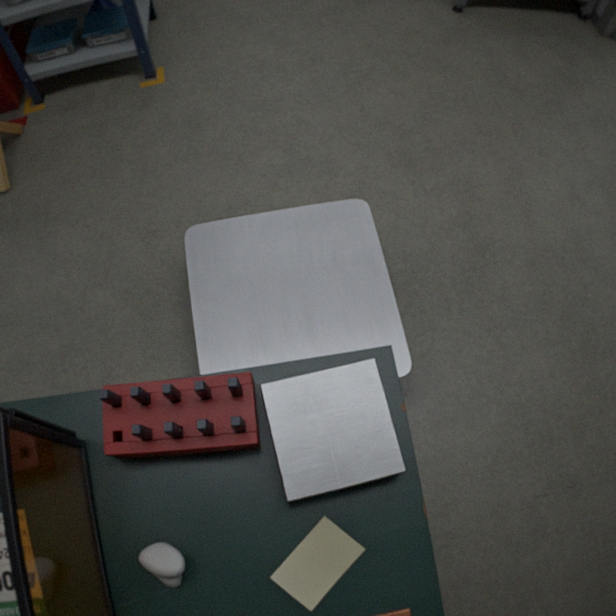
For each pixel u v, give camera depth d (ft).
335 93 5.215
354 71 5.338
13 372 4.162
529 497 3.882
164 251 4.561
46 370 4.177
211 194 4.764
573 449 4.010
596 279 4.545
